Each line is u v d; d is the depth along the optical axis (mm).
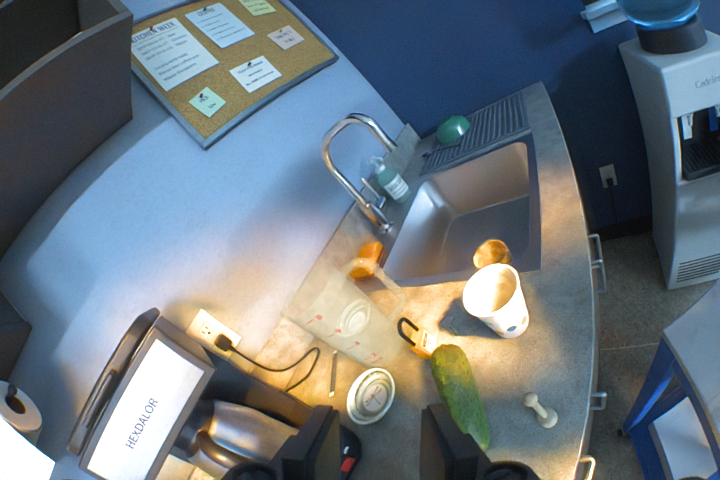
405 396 354
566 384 212
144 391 179
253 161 661
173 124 526
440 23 752
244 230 614
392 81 1016
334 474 63
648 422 359
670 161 417
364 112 996
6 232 199
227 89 617
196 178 553
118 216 419
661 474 220
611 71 564
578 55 599
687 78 242
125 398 163
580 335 236
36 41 158
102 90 286
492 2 616
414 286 523
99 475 110
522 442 202
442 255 794
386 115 1087
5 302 186
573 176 394
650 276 748
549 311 289
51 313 279
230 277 569
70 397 260
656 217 693
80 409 267
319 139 822
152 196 477
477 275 318
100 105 309
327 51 909
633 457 396
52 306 284
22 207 227
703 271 479
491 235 698
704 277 486
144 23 449
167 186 503
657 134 456
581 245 308
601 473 446
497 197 749
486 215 769
